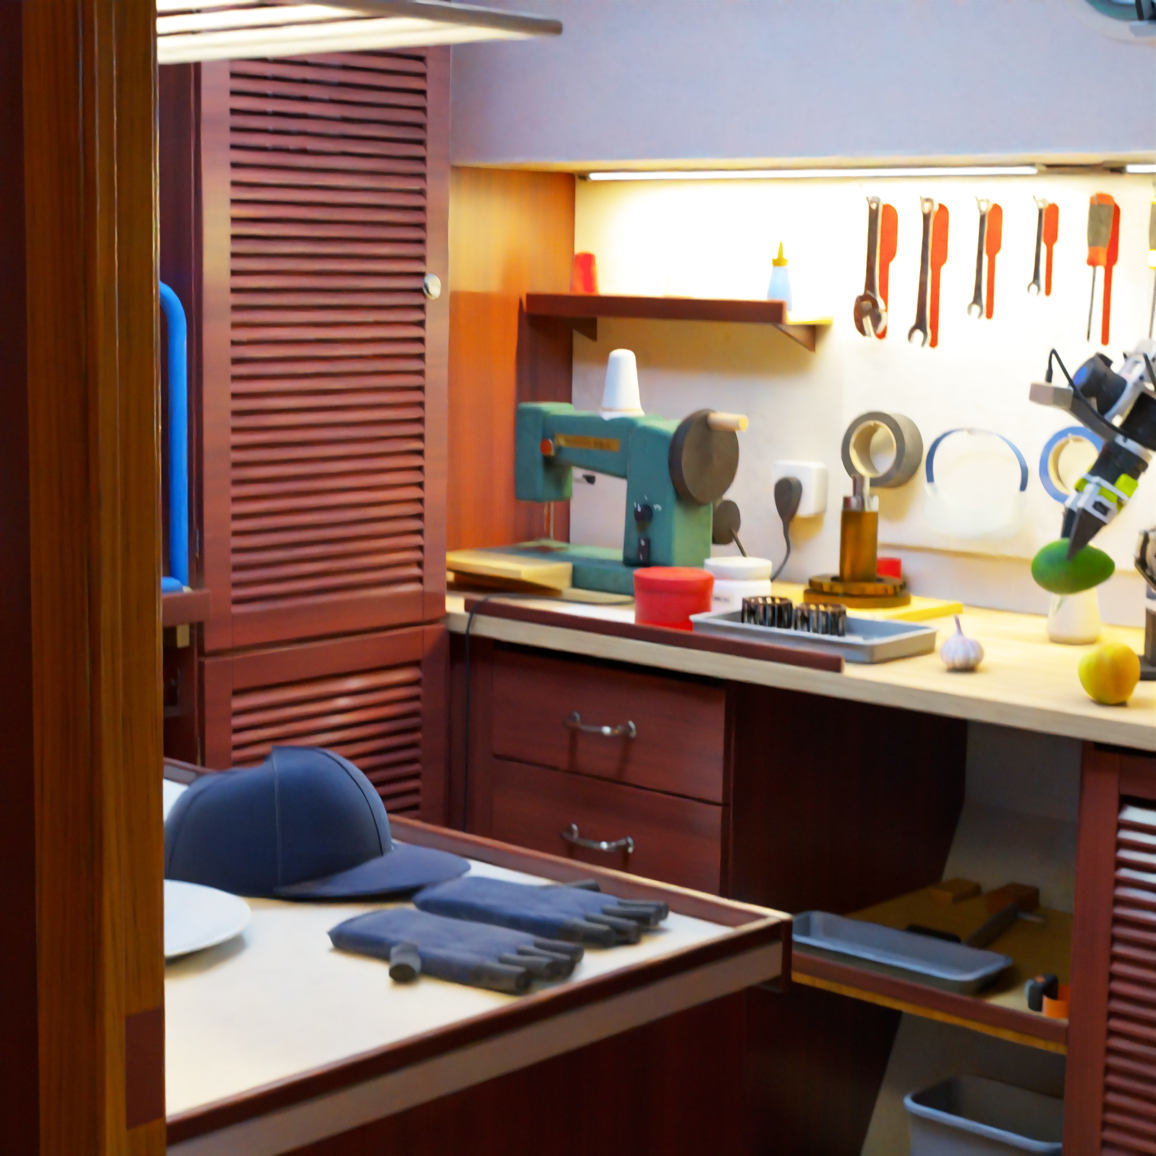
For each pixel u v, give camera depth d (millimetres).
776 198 3571
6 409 1127
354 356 3060
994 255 3303
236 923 1593
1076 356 3230
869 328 3426
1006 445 3319
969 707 2687
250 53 1619
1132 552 3199
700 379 3705
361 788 1761
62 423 1078
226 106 2843
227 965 1551
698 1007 1566
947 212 3349
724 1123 1602
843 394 3520
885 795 3258
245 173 2881
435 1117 1383
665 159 3328
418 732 3216
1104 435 2785
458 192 3649
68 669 1093
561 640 3115
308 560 3034
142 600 1099
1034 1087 3186
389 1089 1351
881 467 3468
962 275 3342
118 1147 1111
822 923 3092
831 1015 3215
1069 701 2655
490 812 3271
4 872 1165
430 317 3140
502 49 3387
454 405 3692
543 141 3451
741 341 3642
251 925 1645
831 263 3512
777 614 3065
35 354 1088
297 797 1728
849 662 2889
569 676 3141
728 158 3259
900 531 3455
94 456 1062
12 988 1170
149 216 1079
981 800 3398
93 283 1051
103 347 1055
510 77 3411
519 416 3515
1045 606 3316
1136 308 3161
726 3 3102
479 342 3719
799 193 3540
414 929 1587
